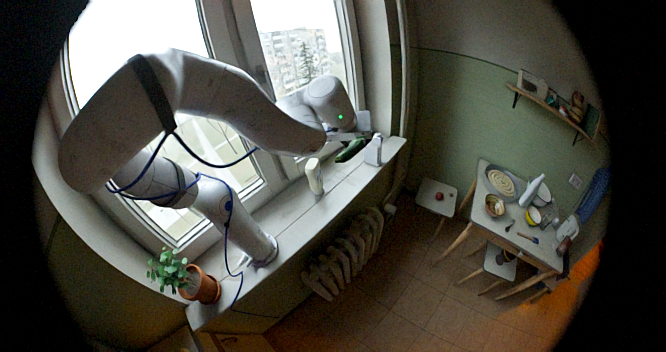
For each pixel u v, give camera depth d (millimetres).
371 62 702
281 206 656
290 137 235
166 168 201
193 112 163
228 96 174
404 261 1185
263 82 442
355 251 732
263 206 670
